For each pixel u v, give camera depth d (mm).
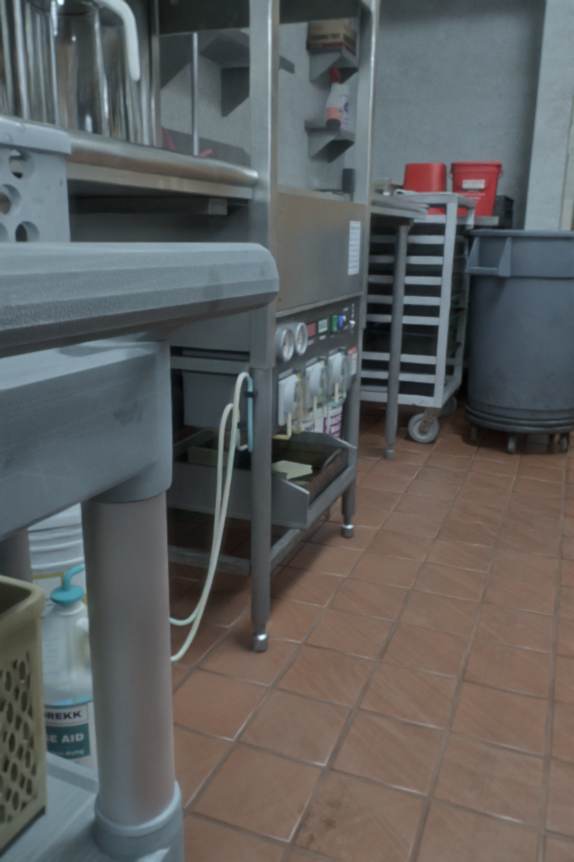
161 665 398
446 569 1836
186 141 2446
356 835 1022
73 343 204
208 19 1827
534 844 1011
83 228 1368
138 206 1179
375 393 2938
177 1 1845
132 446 341
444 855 990
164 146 2323
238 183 1160
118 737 397
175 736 1217
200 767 1148
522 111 3792
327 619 1590
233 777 1127
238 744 1202
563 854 995
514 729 1246
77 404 301
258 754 1177
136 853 413
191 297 237
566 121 3092
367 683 1370
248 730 1233
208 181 1076
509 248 2542
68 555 1197
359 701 1317
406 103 3991
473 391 2850
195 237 1288
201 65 2565
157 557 380
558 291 2551
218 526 1322
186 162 994
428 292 3226
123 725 395
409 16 3880
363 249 1794
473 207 3094
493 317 2678
